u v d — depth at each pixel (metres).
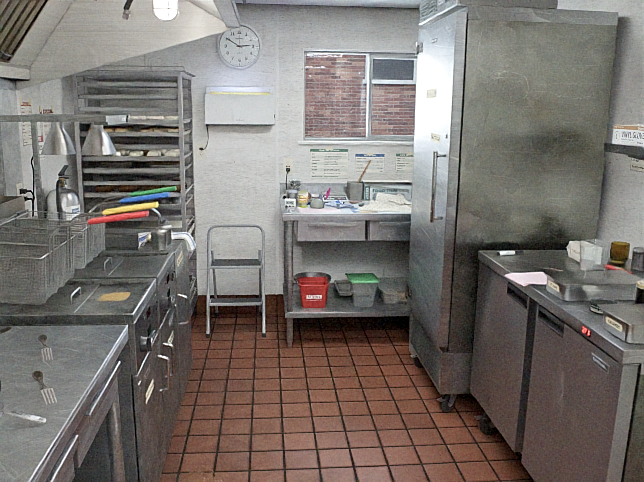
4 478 1.021
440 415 3.102
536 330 2.213
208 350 3.904
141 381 1.924
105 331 1.714
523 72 2.740
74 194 3.315
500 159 2.818
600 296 2.070
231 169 4.372
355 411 3.138
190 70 4.202
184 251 2.954
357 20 4.225
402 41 4.281
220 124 4.298
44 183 3.357
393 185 4.272
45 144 2.680
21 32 2.611
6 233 2.177
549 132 2.810
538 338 2.196
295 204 3.885
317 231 3.788
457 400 3.265
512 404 2.432
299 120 4.339
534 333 2.310
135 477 1.934
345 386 3.420
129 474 1.930
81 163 3.733
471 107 2.755
